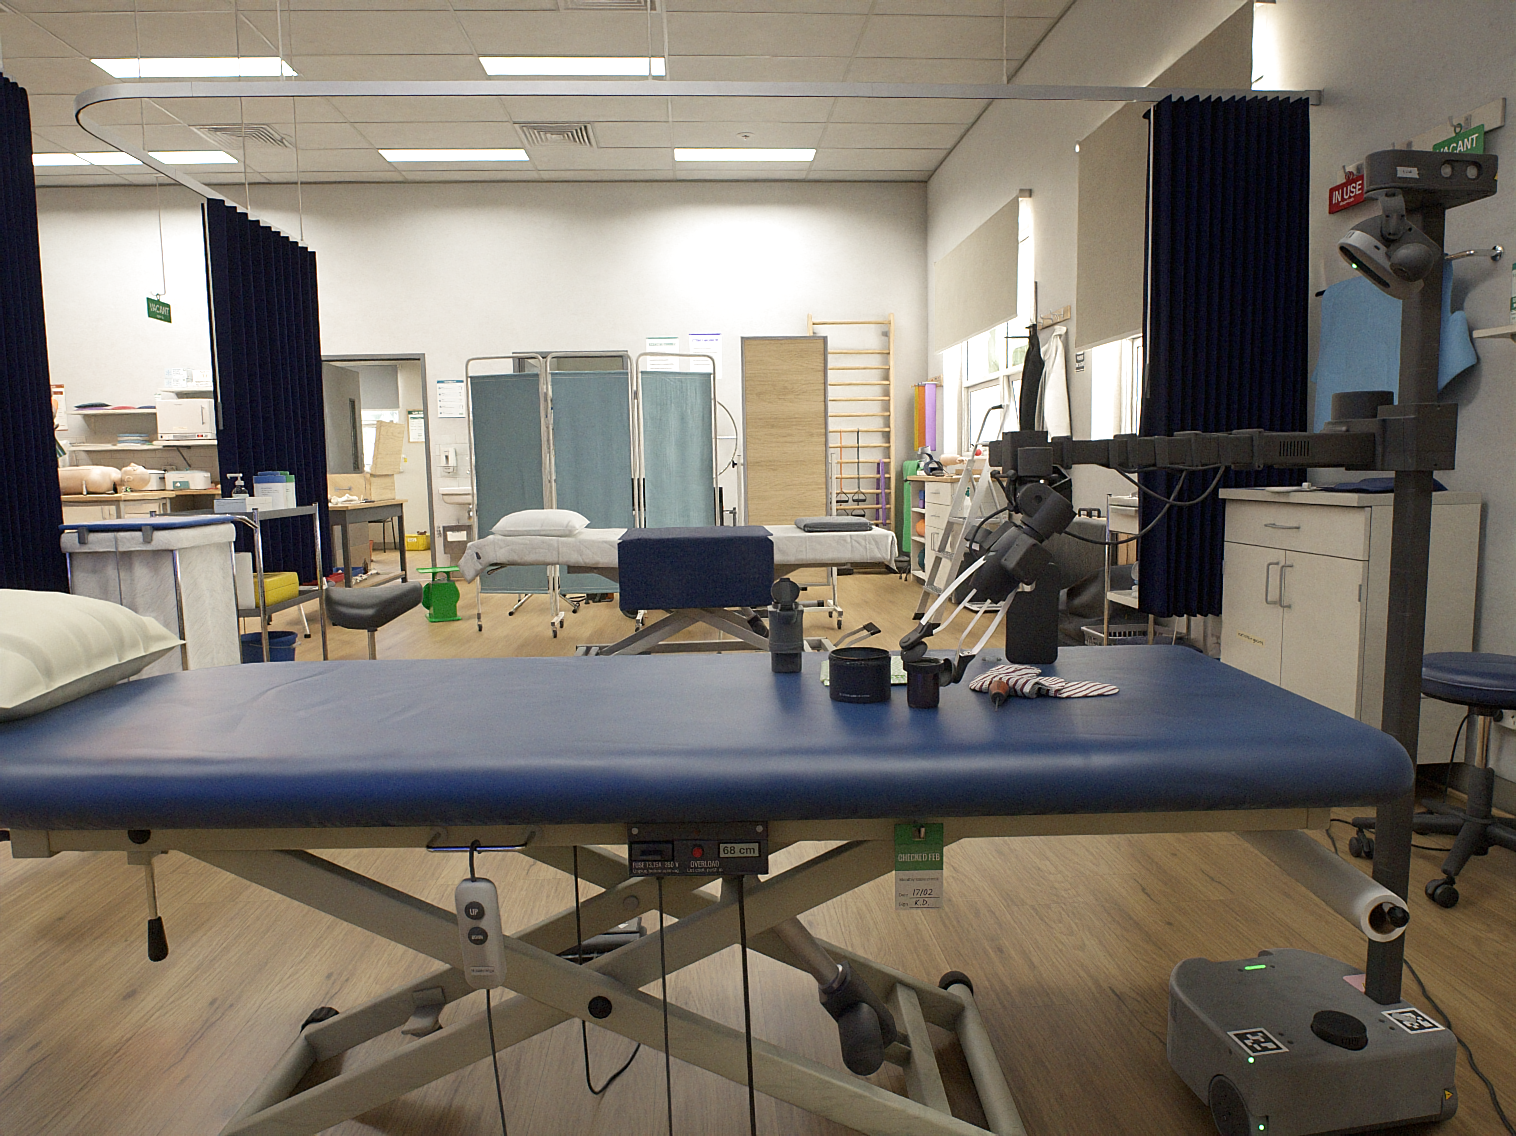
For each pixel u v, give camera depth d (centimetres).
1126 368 533.6
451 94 313.6
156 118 690.3
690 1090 155.8
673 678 152.0
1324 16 330.1
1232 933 203.4
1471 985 180.2
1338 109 325.1
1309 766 111.0
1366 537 265.8
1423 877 227.5
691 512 608.9
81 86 628.3
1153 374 343.9
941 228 849.0
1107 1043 165.9
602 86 316.7
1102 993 181.8
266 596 384.4
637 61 615.6
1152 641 381.2
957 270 774.7
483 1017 134.7
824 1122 147.5
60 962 199.2
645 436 591.2
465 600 757.3
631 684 148.6
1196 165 327.4
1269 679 312.5
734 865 116.3
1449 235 278.7
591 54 605.1
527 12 545.8
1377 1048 137.1
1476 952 192.2
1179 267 331.5
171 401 831.0
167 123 700.9
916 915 215.4
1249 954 194.5
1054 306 590.2
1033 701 132.5
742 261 891.0
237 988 188.7
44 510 300.7
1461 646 271.3
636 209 879.2
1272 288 333.6
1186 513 340.3
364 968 196.1
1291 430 343.0
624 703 136.7
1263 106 327.5
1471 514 267.2
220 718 132.2
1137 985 184.2
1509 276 258.2
